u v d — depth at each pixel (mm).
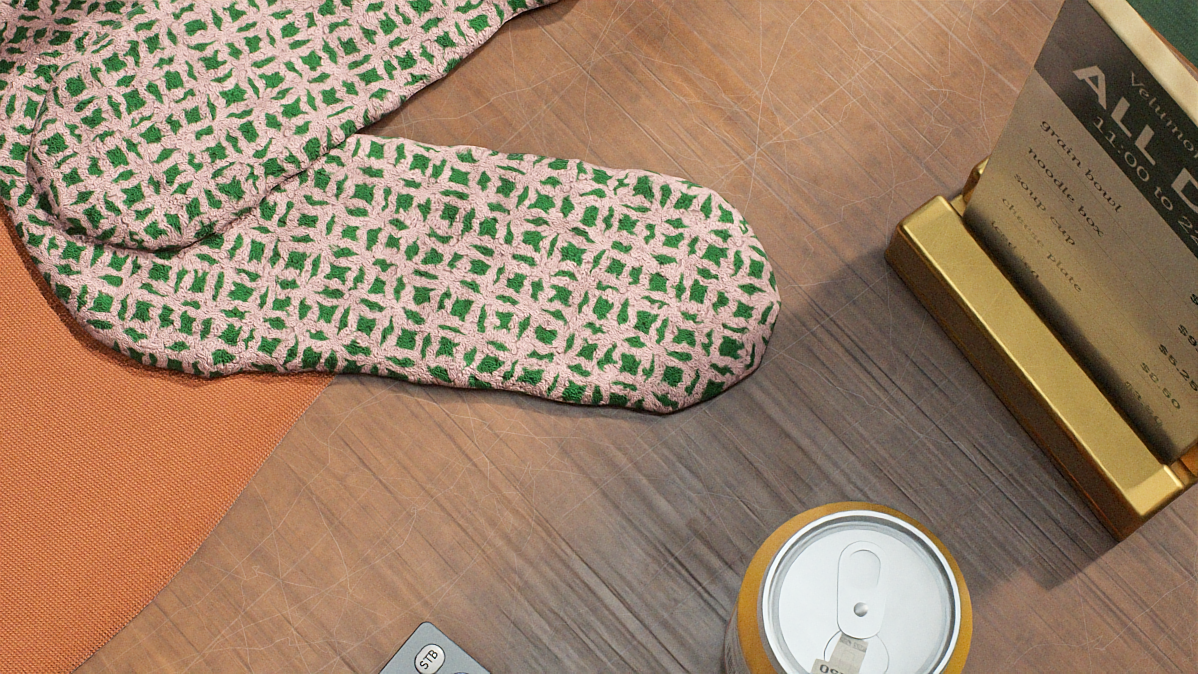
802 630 632
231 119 781
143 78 784
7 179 784
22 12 776
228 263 776
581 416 770
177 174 775
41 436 769
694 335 769
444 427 770
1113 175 629
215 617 753
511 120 798
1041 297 742
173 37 789
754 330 769
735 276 774
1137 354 699
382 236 778
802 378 774
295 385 773
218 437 768
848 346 776
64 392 773
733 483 764
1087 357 740
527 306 771
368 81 792
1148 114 586
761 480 764
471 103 800
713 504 762
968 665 748
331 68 792
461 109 799
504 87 801
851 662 630
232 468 765
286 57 792
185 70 786
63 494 764
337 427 770
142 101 782
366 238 778
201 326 770
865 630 631
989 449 767
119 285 774
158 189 774
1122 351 709
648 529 760
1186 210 602
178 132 779
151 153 777
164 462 766
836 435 768
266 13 798
